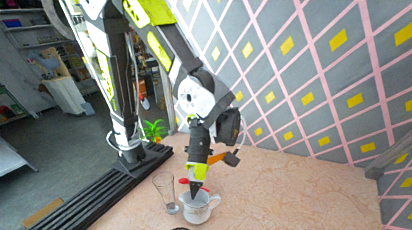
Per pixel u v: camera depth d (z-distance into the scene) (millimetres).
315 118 448
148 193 523
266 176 500
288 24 355
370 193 404
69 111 4137
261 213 408
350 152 457
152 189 534
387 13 281
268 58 415
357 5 292
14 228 1594
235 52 446
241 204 438
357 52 328
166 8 223
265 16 366
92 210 449
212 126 268
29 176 2293
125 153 524
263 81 456
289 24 354
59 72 3753
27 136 3595
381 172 413
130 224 444
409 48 292
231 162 333
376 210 370
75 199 494
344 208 385
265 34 387
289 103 458
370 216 362
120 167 576
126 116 420
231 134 267
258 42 404
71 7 1173
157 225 428
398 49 300
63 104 4036
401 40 291
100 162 2283
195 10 431
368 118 387
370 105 370
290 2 332
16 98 4418
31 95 4633
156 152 615
